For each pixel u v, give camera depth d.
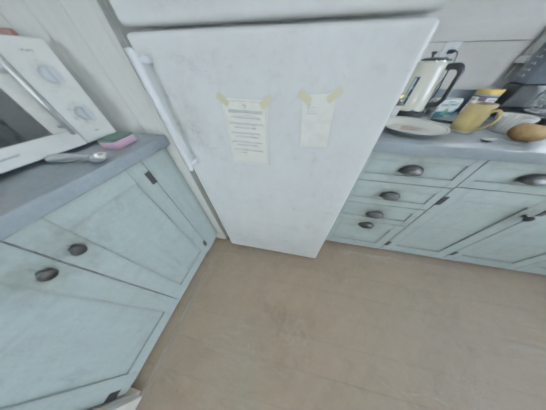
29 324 0.356
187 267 0.907
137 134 0.605
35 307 0.361
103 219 0.471
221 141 0.521
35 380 0.376
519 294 0.962
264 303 0.937
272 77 0.362
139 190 0.568
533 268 0.930
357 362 0.750
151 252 0.654
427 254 1.038
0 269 0.306
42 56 0.395
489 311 0.898
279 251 1.136
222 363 0.749
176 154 0.666
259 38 0.317
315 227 0.802
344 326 0.853
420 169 0.592
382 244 1.052
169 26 0.350
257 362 0.752
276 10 0.286
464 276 1.046
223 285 1.014
